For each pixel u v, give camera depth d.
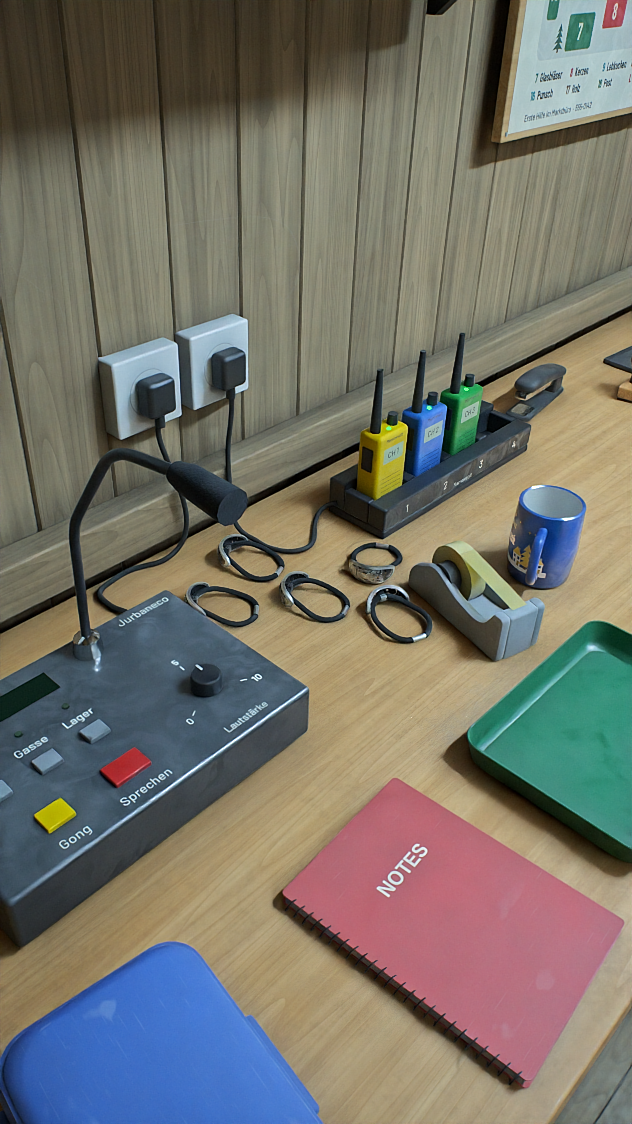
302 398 1.156
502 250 1.354
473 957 0.637
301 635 0.932
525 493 0.994
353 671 0.890
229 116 0.885
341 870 0.692
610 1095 1.280
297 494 1.156
